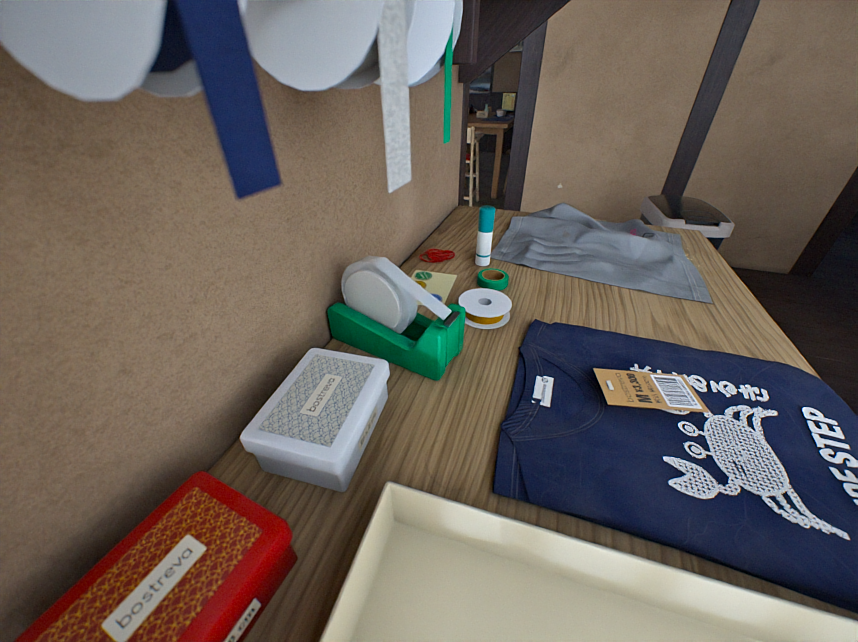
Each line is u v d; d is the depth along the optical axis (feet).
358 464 0.914
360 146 1.325
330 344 1.334
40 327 0.548
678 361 1.175
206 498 0.686
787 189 6.531
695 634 0.616
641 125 6.806
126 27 0.246
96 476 0.666
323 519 0.798
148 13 0.235
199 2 0.245
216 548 0.611
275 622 0.644
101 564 0.591
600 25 6.238
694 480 0.825
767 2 5.396
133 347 0.688
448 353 1.155
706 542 0.707
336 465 0.762
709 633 0.617
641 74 6.400
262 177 0.329
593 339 1.279
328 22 0.475
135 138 0.622
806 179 6.356
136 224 0.651
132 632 0.515
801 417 0.965
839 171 6.137
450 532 0.735
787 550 0.685
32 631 0.515
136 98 0.611
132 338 0.683
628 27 6.123
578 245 2.075
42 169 0.515
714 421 0.979
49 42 0.278
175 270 0.739
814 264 6.988
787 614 0.541
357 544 0.754
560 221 2.186
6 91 0.466
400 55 0.535
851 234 9.117
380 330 1.204
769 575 0.661
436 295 1.620
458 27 0.722
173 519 0.652
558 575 0.694
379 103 1.396
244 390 0.996
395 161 0.589
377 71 0.588
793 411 0.982
